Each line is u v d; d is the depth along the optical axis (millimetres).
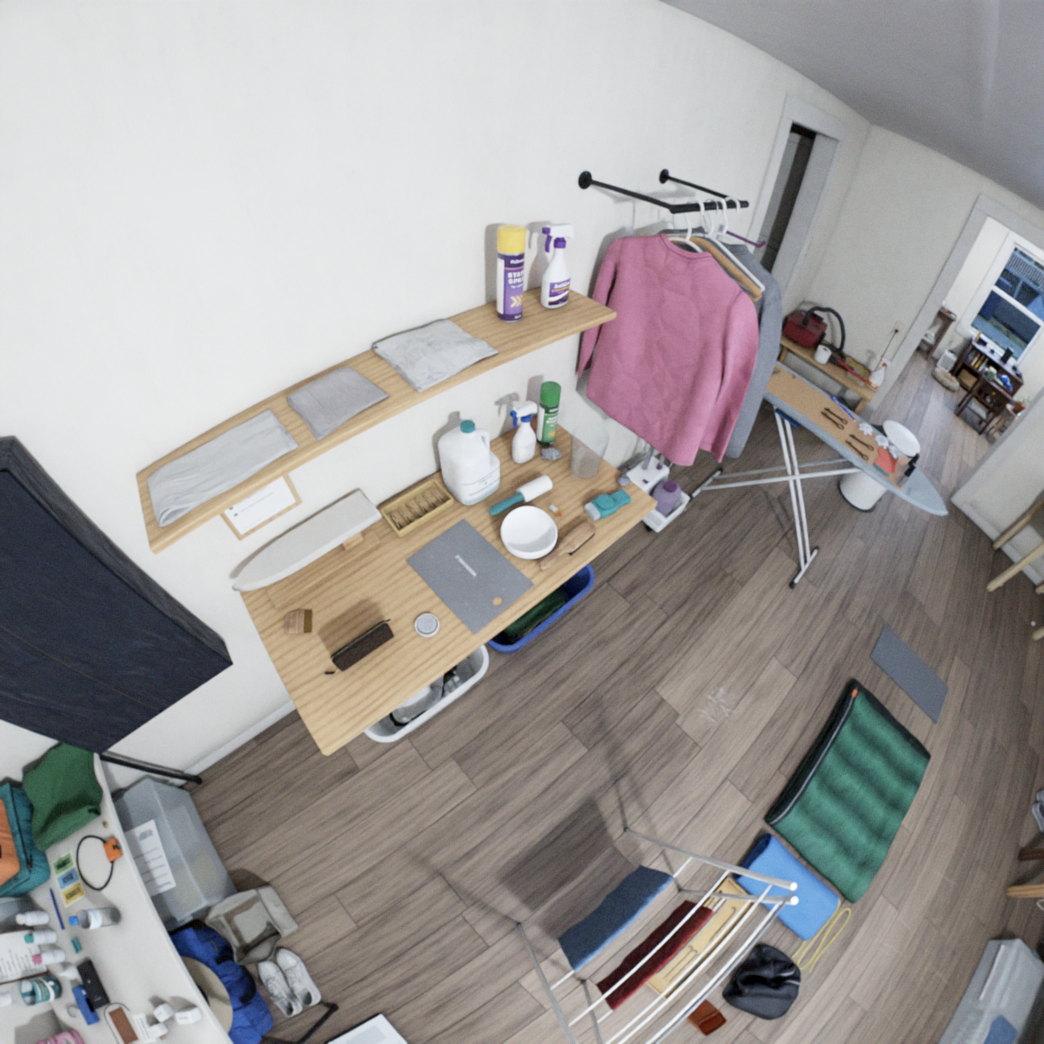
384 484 1308
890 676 1866
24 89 208
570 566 1236
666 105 930
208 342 690
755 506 2552
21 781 817
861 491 2477
